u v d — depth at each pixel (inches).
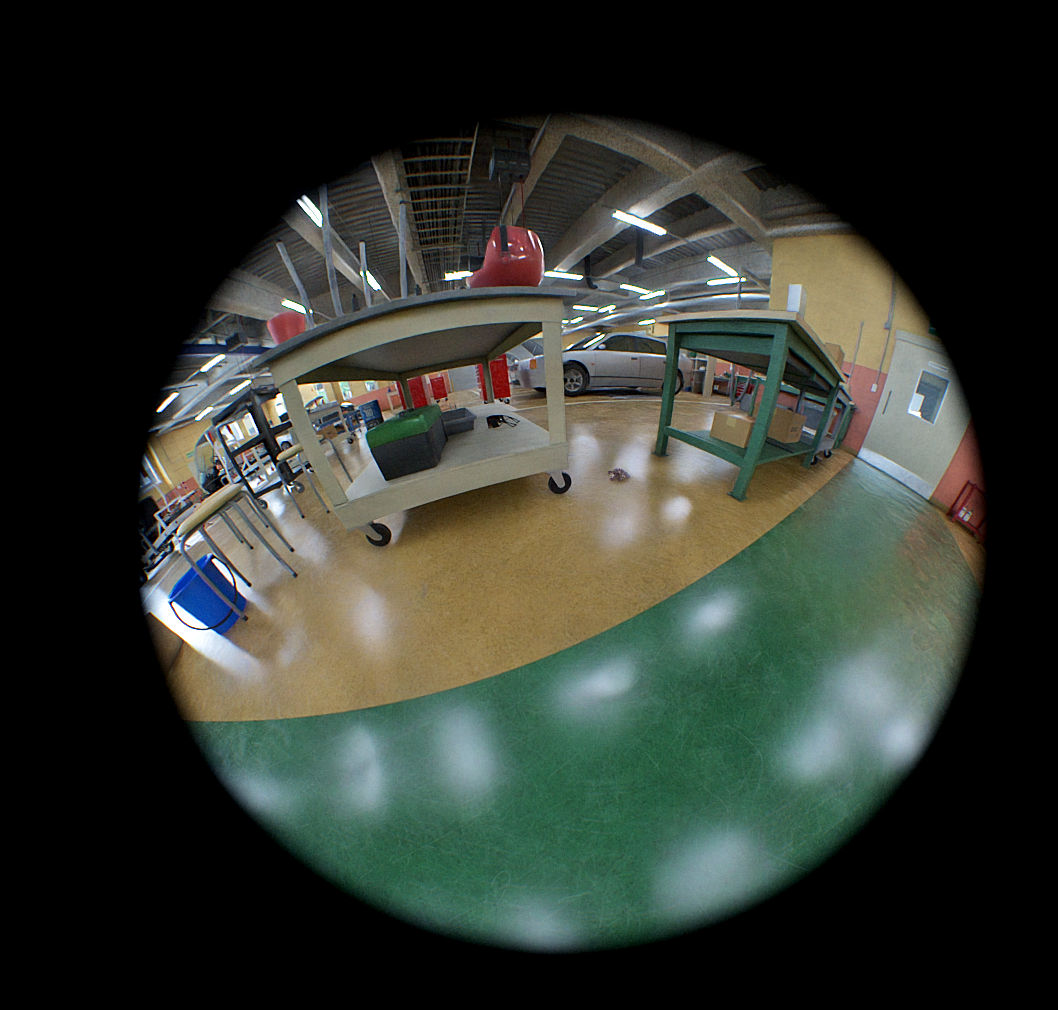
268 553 28.11
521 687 15.09
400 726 11.73
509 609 20.82
